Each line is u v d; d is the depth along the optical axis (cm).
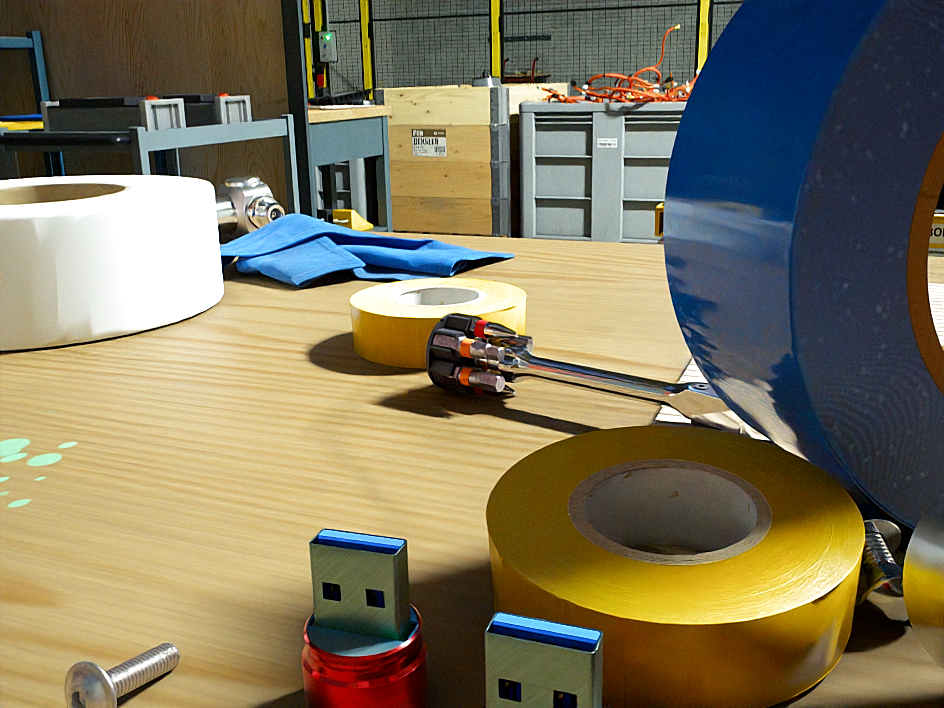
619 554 16.4
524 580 15.9
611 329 38.5
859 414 17.2
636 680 15.2
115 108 241.7
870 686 16.0
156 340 38.5
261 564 20.5
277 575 20.0
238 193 61.2
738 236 17.5
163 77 309.0
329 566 14.9
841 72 15.3
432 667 16.8
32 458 26.6
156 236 39.4
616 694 15.4
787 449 20.8
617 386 27.4
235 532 22.0
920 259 16.7
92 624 18.4
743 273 17.5
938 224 186.4
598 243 58.0
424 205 538.1
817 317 16.4
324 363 34.9
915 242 16.6
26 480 25.1
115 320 38.6
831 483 18.1
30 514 23.1
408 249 56.2
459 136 518.4
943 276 46.7
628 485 19.2
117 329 38.7
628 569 15.9
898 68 15.6
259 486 24.4
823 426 17.1
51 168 331.4
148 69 310.4
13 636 18.0
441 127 521.2
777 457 19.1
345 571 14.8
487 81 517.2
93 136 234.2
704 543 19.4
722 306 18.7
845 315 16.6
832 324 16.6
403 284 38.7
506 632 12.6
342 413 29.6
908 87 15.7
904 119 15.8
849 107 15.5
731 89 18.3
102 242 37.6
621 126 484.9
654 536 19.8
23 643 17.8
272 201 61.7
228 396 31.5
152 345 37.8
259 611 18.7
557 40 1104.2
